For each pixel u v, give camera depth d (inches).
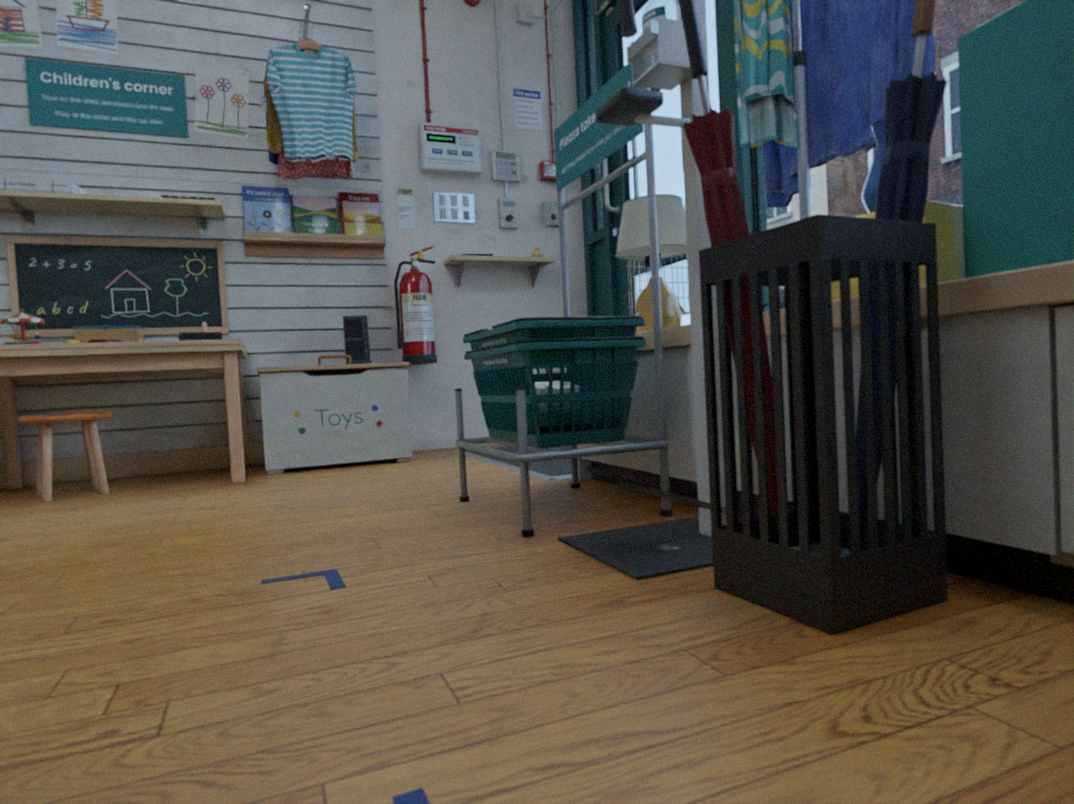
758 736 22.33
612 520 56.88
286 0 116.51
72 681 29.68
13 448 99.83
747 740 22.13
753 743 21.93
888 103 33.77
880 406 31.69
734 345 36.21
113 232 107.00
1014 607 32.54
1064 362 30.71
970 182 43.72
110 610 39.52
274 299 116.25
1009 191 41.28
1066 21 37.59
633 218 73.82
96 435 89.07
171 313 109.88
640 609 34.99
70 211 104.26
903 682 25.55
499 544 50.57
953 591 35.21
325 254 119.00
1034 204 39.88
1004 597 33.95
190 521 66.68
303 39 108.18
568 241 138.42
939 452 33.38
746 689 25.65
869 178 48.64
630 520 56.51
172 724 25.28
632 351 57.63
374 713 25.31
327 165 113.29
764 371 35.76
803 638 30.17
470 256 124.30
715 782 19.96
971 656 27.46
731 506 35.96
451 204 128.48
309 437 103.38
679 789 19.72
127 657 32.13
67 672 30.71
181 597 41.36
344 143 110.55
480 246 131.17
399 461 108.92
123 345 87.63
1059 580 33.02
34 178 102.95
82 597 42.48
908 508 32.40
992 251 42.56
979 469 34.71
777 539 39.60
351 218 119.43
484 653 30.37
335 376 104.77
